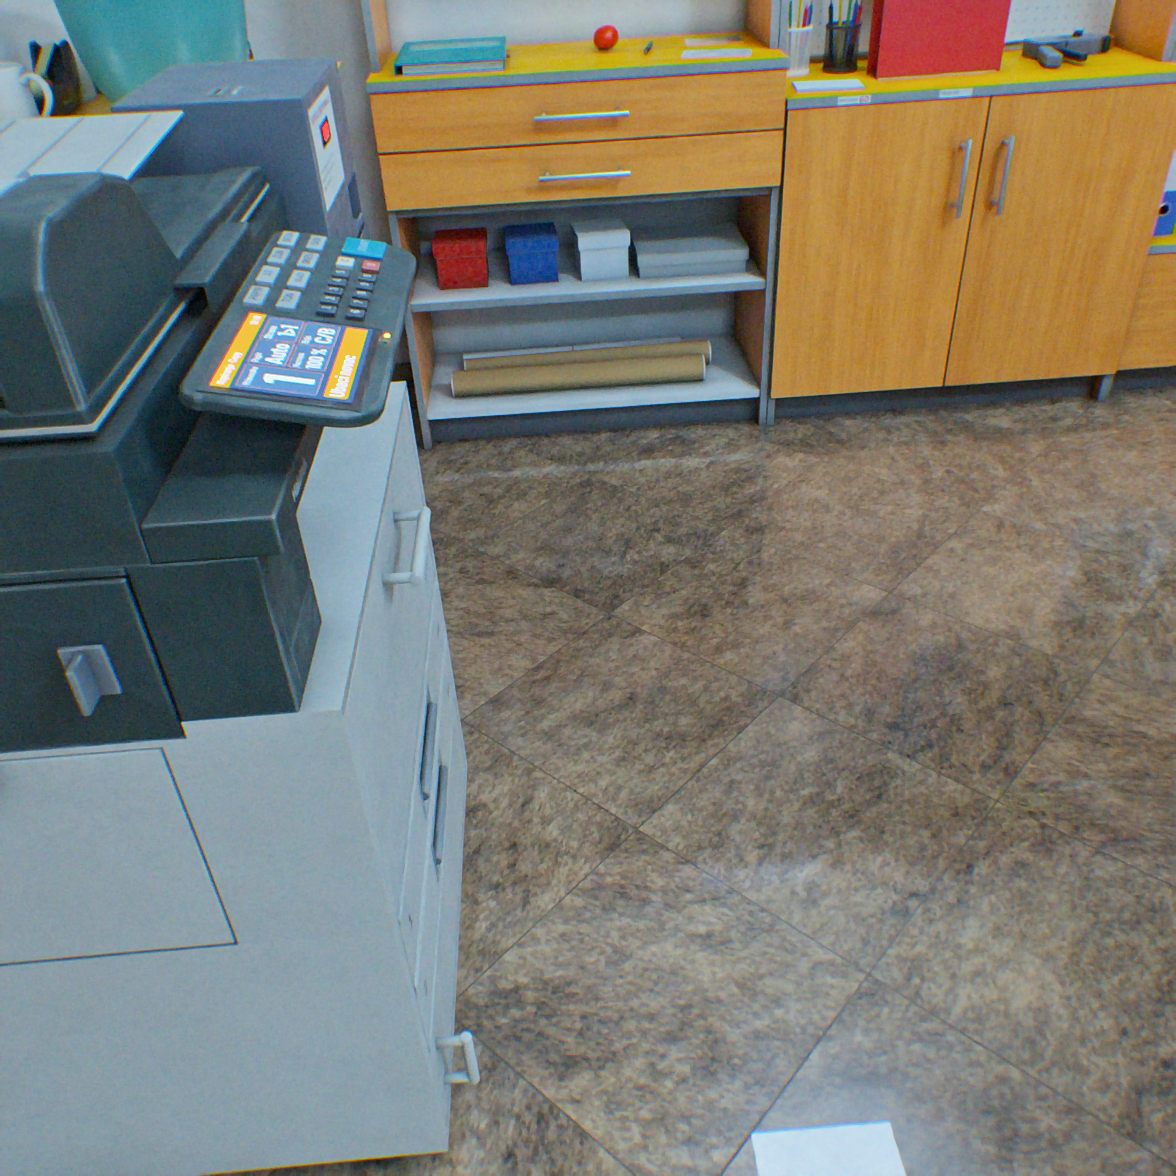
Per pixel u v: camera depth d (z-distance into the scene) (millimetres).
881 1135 1231
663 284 2522
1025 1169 1194
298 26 2491
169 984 961
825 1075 1292
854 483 2462
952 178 2377
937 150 2340
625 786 1701
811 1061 1307
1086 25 2573
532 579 2196
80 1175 1137
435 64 2232
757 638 2001
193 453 767
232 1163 1146
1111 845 1562
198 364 705
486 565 2247
